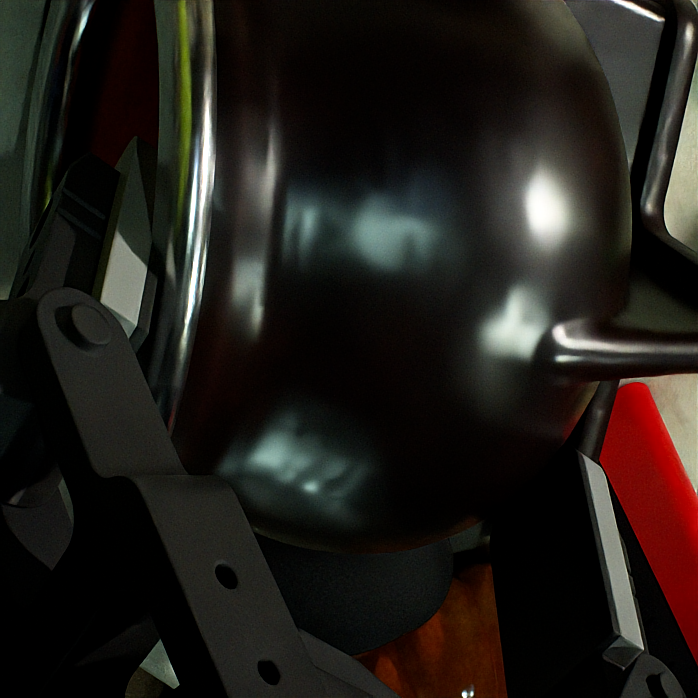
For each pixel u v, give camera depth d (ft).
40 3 0.694
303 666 0.362
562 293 0.553
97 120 0.694
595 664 0.547
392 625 0.988
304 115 0.509
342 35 0.521
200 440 0.535
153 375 0.483
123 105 0.697
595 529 0.588
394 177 0.514
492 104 0.530
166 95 0.480
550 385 0.567
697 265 0.687
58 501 0.452
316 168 0.508
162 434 0.412
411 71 0.521
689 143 0.944
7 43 0.702
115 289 0.450
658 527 1.023
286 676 0.354
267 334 0.515
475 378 0.542
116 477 0.370
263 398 0.530
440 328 0.528
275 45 0.512
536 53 0.551
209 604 0.351
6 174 0.759
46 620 0.393
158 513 0.361
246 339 0.511
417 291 0.521
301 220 0.507
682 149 0.946
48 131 0.683
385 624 0.983
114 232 0.473
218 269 0.495
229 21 0.503
